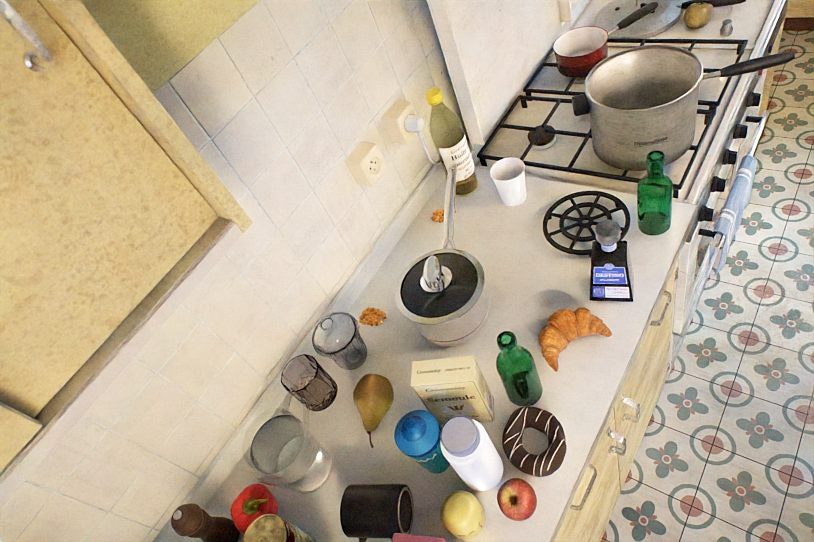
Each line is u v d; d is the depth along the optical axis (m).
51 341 0.495
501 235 1.198
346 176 1.121
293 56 0.937
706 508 1.483
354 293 1.216
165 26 0.751
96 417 0.818
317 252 1.111
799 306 1.739
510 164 1.228
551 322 0.971
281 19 0.898
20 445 0.478
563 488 0.828
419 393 0.870
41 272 0.474
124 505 0.897
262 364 1.068
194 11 0.778
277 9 0.887
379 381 0.988
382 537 0.834
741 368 1.682
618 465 1.334
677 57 1.124
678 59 1.124
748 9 1.440
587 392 0.910
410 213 1.309
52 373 0.503
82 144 0.474
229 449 1.033
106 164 0.494
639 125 1.067
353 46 1.043
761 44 1.328
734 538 1.419
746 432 1.566
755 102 1.330
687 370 1.736
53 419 0.493
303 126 0.996
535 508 0.794
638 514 1.531
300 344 1.134
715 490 1.502
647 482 1.574
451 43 1.127
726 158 1.236
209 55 0.814
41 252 0.470
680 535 1.465
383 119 1.157
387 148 1.203
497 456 0.834
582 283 1.048
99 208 0.499
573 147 1.339
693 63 1.084
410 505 0.877
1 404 0.459
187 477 0.989
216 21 0.808
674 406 1.681
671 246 1.031
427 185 1.335
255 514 0.913
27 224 0.456
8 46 0.414
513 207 1.239
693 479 1.538
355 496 0.851
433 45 1.238
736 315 1.793
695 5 1.418
